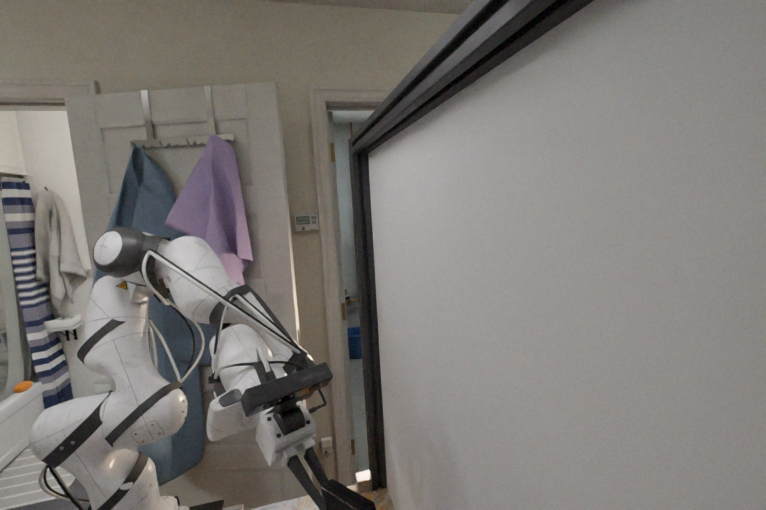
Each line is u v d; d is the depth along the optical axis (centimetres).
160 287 81.8
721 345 18.0
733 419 17.8
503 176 34.7
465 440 48.2
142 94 136.7
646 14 20.2
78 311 305.2
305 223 168.5
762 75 15.6
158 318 133.7
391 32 170.4
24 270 273.7
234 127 137.8
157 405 71.8
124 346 74.1
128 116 138.4
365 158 89.0
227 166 129.8
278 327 70.5
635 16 20.8
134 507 71.7
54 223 287.0
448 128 45.3
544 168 29.2
